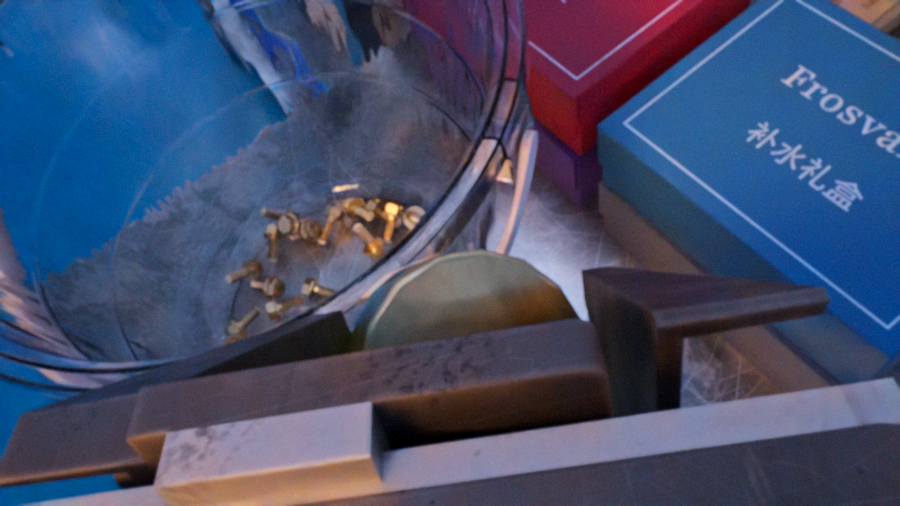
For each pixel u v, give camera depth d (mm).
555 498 73
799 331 426
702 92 457
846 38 456
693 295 96
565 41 495
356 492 78
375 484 79
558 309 179
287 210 614
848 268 389
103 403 93
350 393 81
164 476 78
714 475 72
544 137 546
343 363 84
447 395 80
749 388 498
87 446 89
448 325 172
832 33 460
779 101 444
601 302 145
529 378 78
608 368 153
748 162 429
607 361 153
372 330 168
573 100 474
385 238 589
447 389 79
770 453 72
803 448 72
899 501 67
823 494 69
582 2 508
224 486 78
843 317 378
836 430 73
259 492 79
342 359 85
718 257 441
